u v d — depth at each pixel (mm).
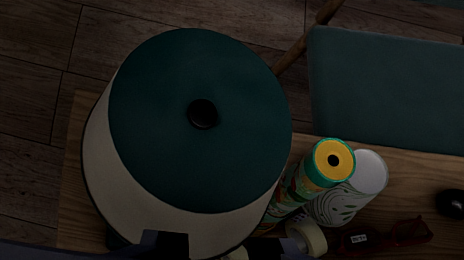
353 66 1148
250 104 337
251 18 1618
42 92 1183
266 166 324
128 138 286
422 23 1954
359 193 597
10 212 1008
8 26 1190
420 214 748
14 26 1200
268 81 350
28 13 1238
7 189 1028
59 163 1138
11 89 1134
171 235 152
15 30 1198
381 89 1158
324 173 434
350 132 1076
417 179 772
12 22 1201
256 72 349
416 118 1170
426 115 1186
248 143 325
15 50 1179
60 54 1252
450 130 1200
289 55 1287
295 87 1595
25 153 1094
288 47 1641
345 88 1115
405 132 1140
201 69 329
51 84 1206
